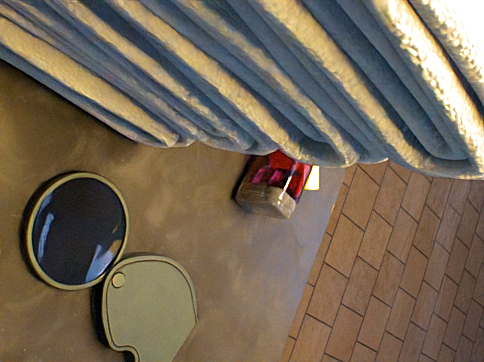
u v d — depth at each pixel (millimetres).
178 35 218
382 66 190
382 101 210
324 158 271
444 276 3195
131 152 378
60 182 338
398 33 160
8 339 334
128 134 352
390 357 2878
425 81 178
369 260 2655
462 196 3246
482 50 172
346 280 2544
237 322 464
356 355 2662
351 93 202
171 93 280
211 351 447
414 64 171
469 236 3363
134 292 378
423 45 165
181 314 407
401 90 198
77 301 362
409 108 204
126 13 209
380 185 2654
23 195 331
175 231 410
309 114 234
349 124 236
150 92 286
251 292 471
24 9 246
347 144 250
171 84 257
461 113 191
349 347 2615
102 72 292
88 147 356
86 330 369
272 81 220
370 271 2670
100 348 377
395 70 186
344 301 2550
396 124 220
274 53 206
